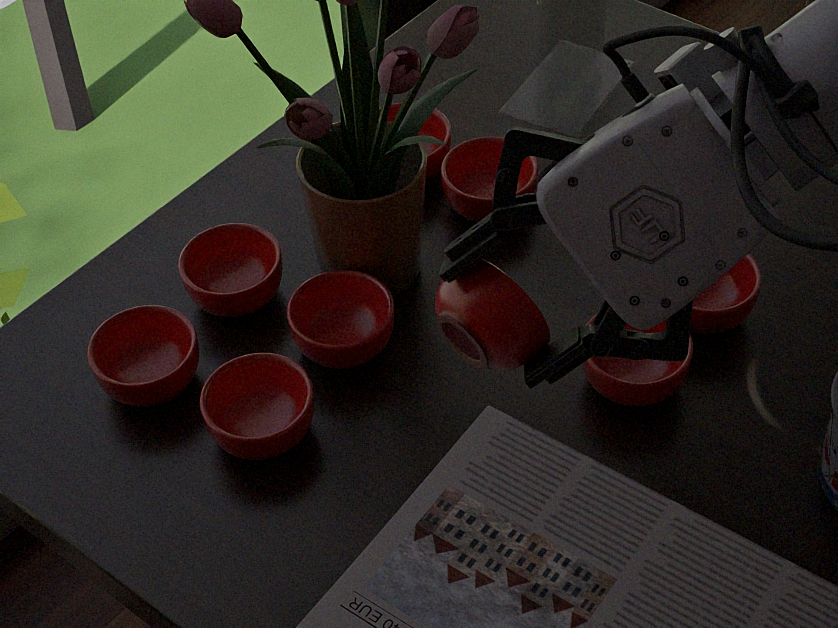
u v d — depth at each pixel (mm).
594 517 793
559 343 758
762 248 953
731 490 811
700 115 685
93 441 853
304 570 782
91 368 849
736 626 740
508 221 725
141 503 819
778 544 784
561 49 1124
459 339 765
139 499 821
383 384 878
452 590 762
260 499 818
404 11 1889
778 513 799
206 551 793
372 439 847
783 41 678
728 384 868
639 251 706
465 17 797
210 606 768
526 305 739
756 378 871
